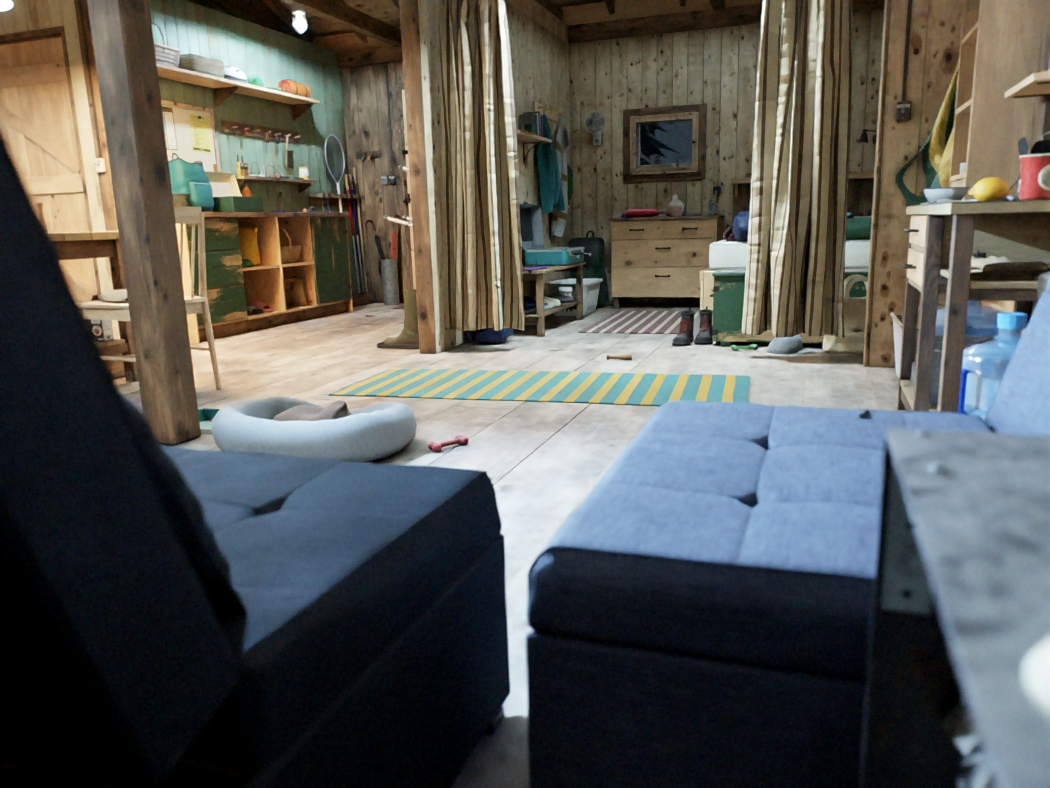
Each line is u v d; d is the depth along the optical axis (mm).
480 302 4860
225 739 693
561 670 909
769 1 4000
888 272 3927
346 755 815
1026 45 2895
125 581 537
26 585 490
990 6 2906
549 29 6591
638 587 857
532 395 3581
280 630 726
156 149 2784
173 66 5564
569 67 7157
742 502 1058
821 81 3942
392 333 5857
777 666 834
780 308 4172
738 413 1460
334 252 7147
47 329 475
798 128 4072
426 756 991
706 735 865
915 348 3409
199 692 609
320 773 771
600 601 874
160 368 2877
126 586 538
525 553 1886
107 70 2683
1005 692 269
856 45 6381
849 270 4593
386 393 3714
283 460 1259
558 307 5881
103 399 520
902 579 619
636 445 1268
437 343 4879
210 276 5693
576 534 921
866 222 4896
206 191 5840
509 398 3537
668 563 855
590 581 876
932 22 3650
